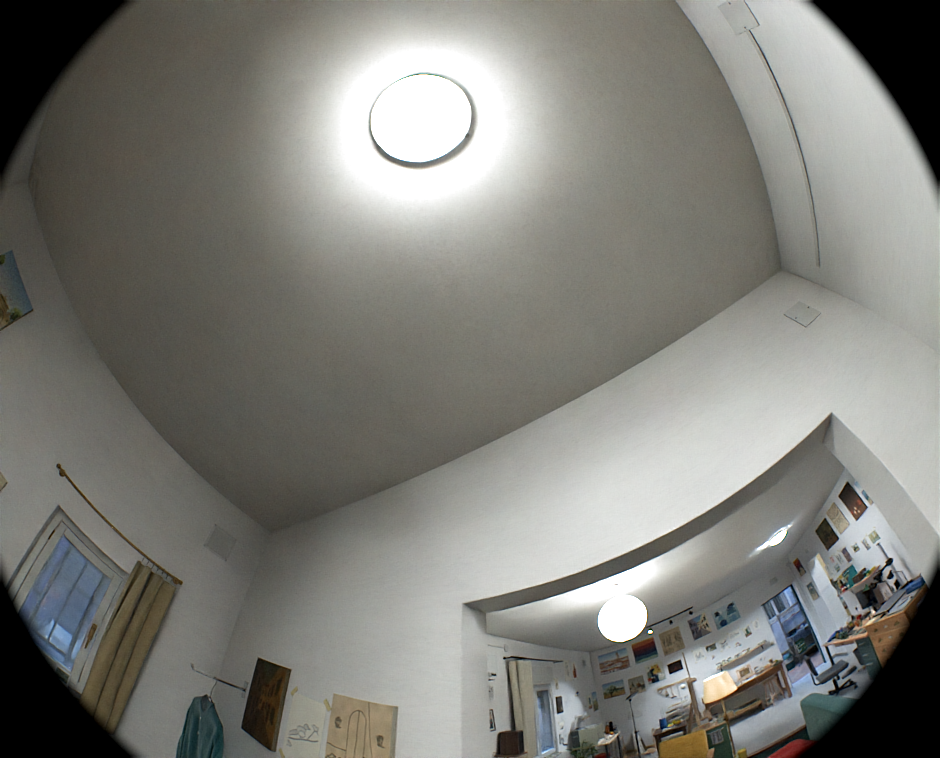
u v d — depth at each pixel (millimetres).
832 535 1762
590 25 379
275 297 769
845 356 356
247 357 867
